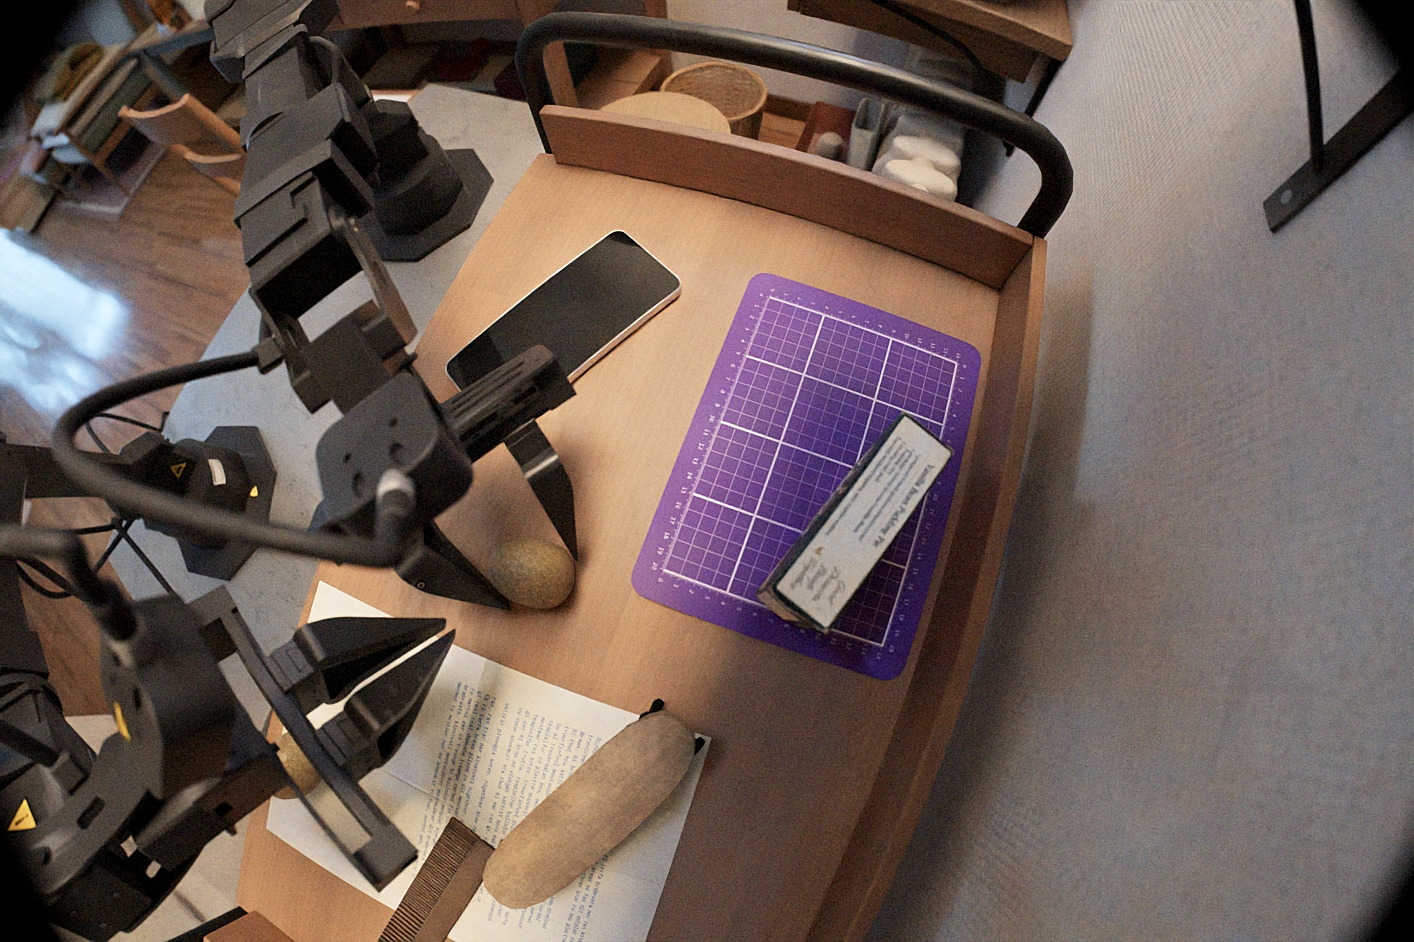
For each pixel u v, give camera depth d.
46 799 0.090
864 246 0.393
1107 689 0.196
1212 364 0.182
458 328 0.380
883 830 0.252
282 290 0.185
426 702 0.314
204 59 1.314
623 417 0.360
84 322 1.456
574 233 0.399
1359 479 0.096
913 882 0.279
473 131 0.689
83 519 1.222
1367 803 0.063
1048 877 0.173
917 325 0.372
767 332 0.371
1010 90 0.687
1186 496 0.184
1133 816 0.146
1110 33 0.325
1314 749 0.086
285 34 0.223
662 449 0.354
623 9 1.269
